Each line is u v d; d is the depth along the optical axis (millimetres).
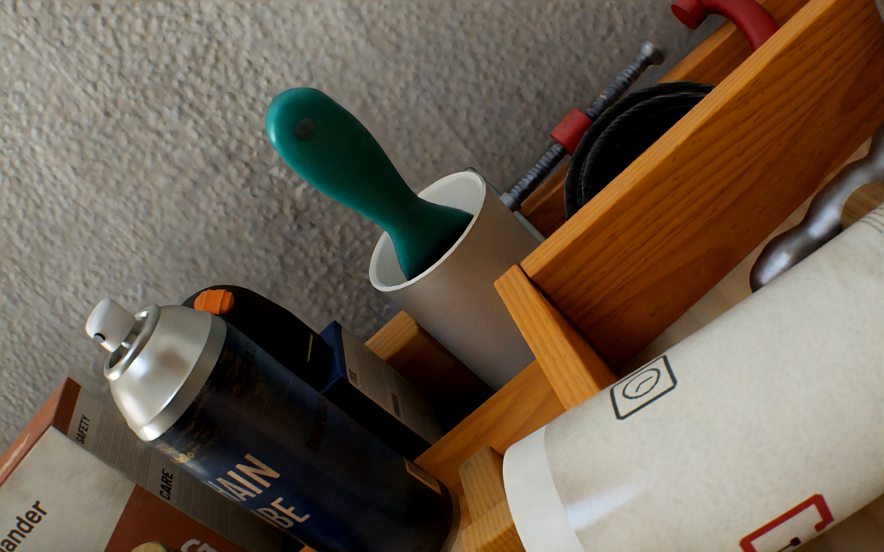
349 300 496
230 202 446
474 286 343
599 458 130
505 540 258
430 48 429
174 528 364
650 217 267
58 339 459
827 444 112
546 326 241
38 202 416
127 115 405
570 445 136
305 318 494
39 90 385
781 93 256
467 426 352
